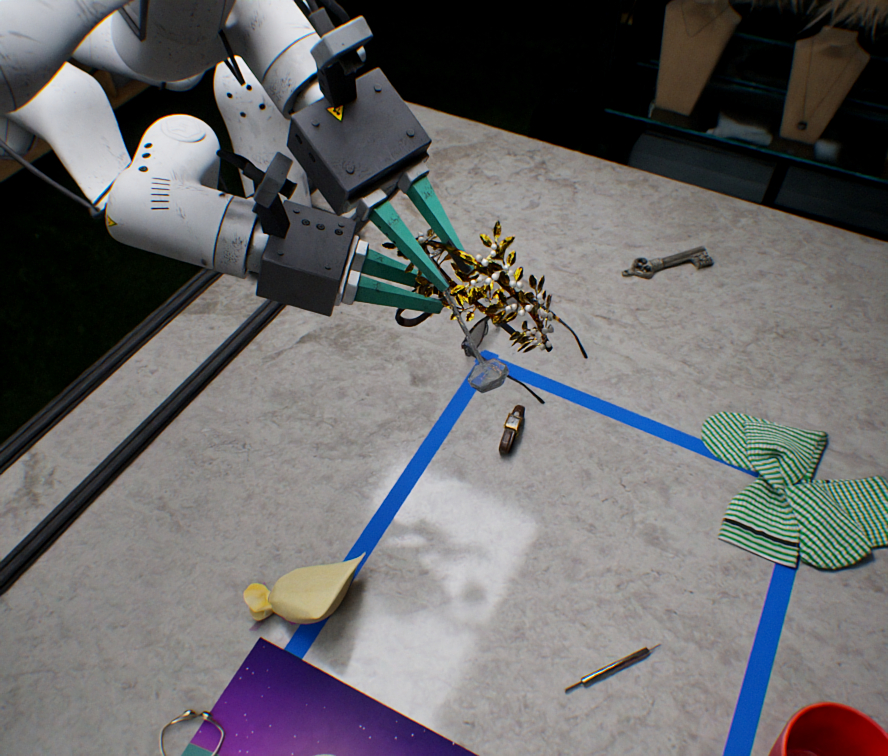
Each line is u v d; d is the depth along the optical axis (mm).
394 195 1287
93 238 2490
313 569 783
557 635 778
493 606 799
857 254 1189
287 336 1063
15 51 433
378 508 877
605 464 920
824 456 930
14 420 1990
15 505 878
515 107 3061
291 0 570
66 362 2120
